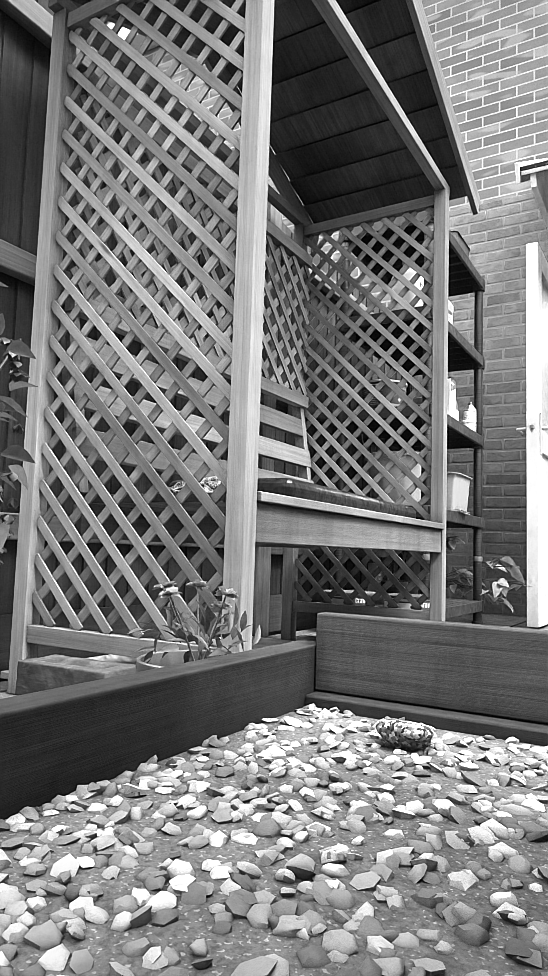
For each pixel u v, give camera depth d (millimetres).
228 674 865
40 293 1672
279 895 465
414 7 2063
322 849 529
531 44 4593
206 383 1414
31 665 1270
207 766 726
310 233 2809
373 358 4067
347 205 2892
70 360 1619
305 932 415
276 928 418
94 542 2040
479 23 4795
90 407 1682
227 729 861
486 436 4490
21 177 1898
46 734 616
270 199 2644
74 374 1607
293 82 2448
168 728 763
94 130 1655
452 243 3159
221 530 1358
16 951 388
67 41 1735
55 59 1731
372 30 2232
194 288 1455
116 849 526
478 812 626
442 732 912
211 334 1412
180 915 435
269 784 686
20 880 473
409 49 2258
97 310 1598
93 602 1506
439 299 2491
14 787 586
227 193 2257
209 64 2370
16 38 1887
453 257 3378
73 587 1549
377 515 1863
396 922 435
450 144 2532
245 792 641
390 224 2638
